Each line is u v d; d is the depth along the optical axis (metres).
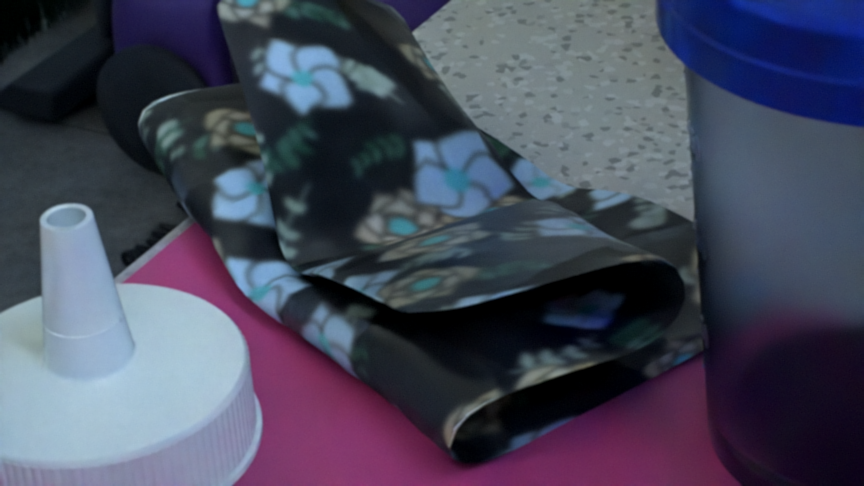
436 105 0.441
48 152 2.362
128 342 0.368
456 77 0.498
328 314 0.391
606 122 0.476
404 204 0.429
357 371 0.383
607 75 0.495
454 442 0.370
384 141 0.433
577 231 0.386
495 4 0.530
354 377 0.393
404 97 0.439
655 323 0.371
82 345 0.362
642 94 0.486
